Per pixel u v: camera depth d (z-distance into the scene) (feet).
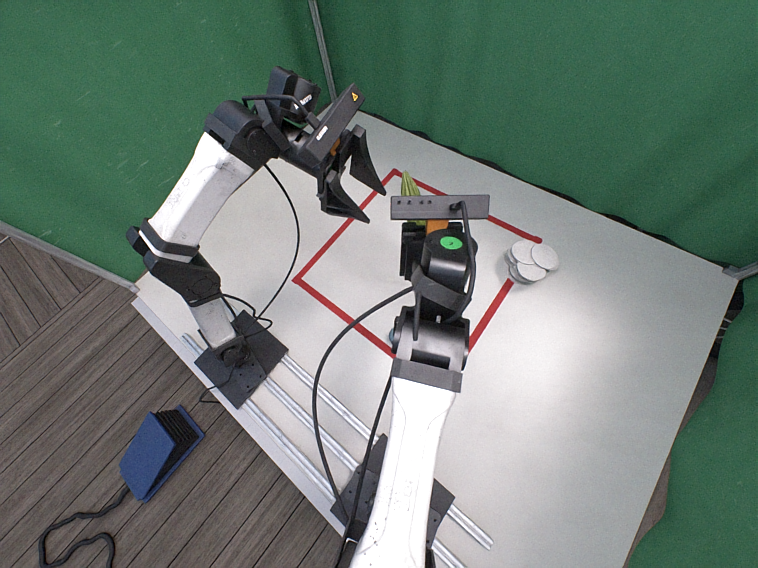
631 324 2.415
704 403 2.109
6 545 4.454
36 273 6.594
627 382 2.251
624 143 2.313
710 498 1.701
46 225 2.381
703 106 1.867
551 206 2.954
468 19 2.339
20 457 4.967
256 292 2.971
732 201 2.168
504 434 2.212
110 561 4.166
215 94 2.879
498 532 1.987
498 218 2.974
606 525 1.934
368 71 3.365
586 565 1.869
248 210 3.428
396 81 3.210
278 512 4.197
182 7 2.334
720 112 1.854
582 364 2.339
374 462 2.167
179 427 4.549
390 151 3.531
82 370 5.482
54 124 2.118
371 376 2.501
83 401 5.233
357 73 3.459
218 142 1.323
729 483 1.645
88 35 2.017
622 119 2.218
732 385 2.035
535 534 1.960
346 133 1.445
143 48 2.285
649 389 2.214
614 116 2.231
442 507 2.010
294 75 1.300
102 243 2.792
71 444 4.950
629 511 1.948
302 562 3.935
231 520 4.228
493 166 5.773
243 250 3.204
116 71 2.221
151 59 2.358
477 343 2.504
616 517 1.944
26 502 4.667
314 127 1.218
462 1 2.260
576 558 1.888
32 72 1.920
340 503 1.106
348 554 0.929
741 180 2.053
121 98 2.322
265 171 3.654
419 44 2.760
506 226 2.925
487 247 2.858
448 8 2.363
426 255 1.030
